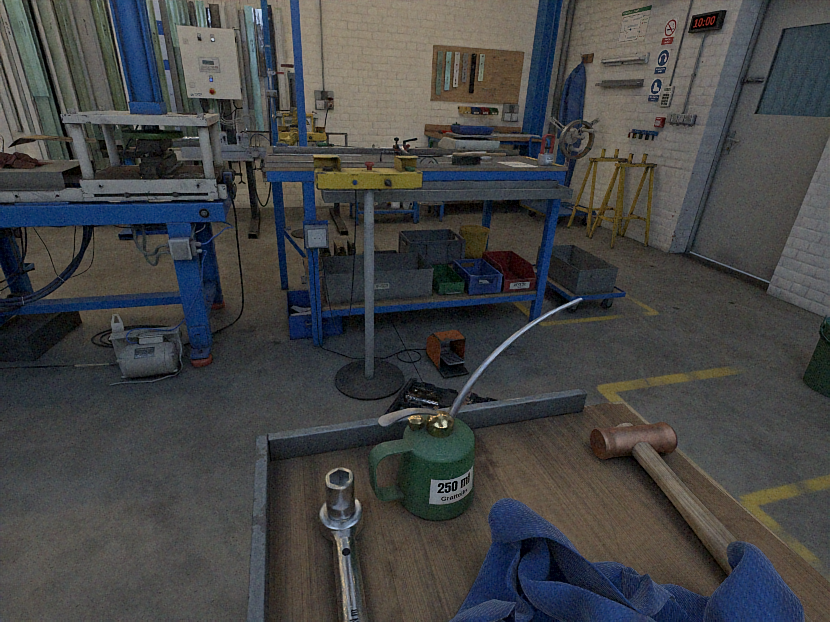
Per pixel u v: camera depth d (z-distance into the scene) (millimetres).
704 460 1786
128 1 1810
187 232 2054
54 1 4072
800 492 1654
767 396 2209
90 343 2410
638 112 4563
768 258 3689
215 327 2628
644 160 4289
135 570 1288
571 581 343
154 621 1167
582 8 5248
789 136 3464
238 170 5163
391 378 2197
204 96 4188
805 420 2047
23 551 1327
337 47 4913
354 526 400
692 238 4338
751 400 2173
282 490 453
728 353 2588
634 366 2416
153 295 2411
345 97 5142
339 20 4815
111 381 2108
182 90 4682
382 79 5169
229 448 1743
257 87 4819
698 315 3053
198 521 1443
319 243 2168
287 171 2056
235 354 2367
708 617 312
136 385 2087
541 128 5728
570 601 311
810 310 3193
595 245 4497
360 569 365
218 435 1806
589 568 313
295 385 2137
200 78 4121
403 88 5265
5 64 4156
